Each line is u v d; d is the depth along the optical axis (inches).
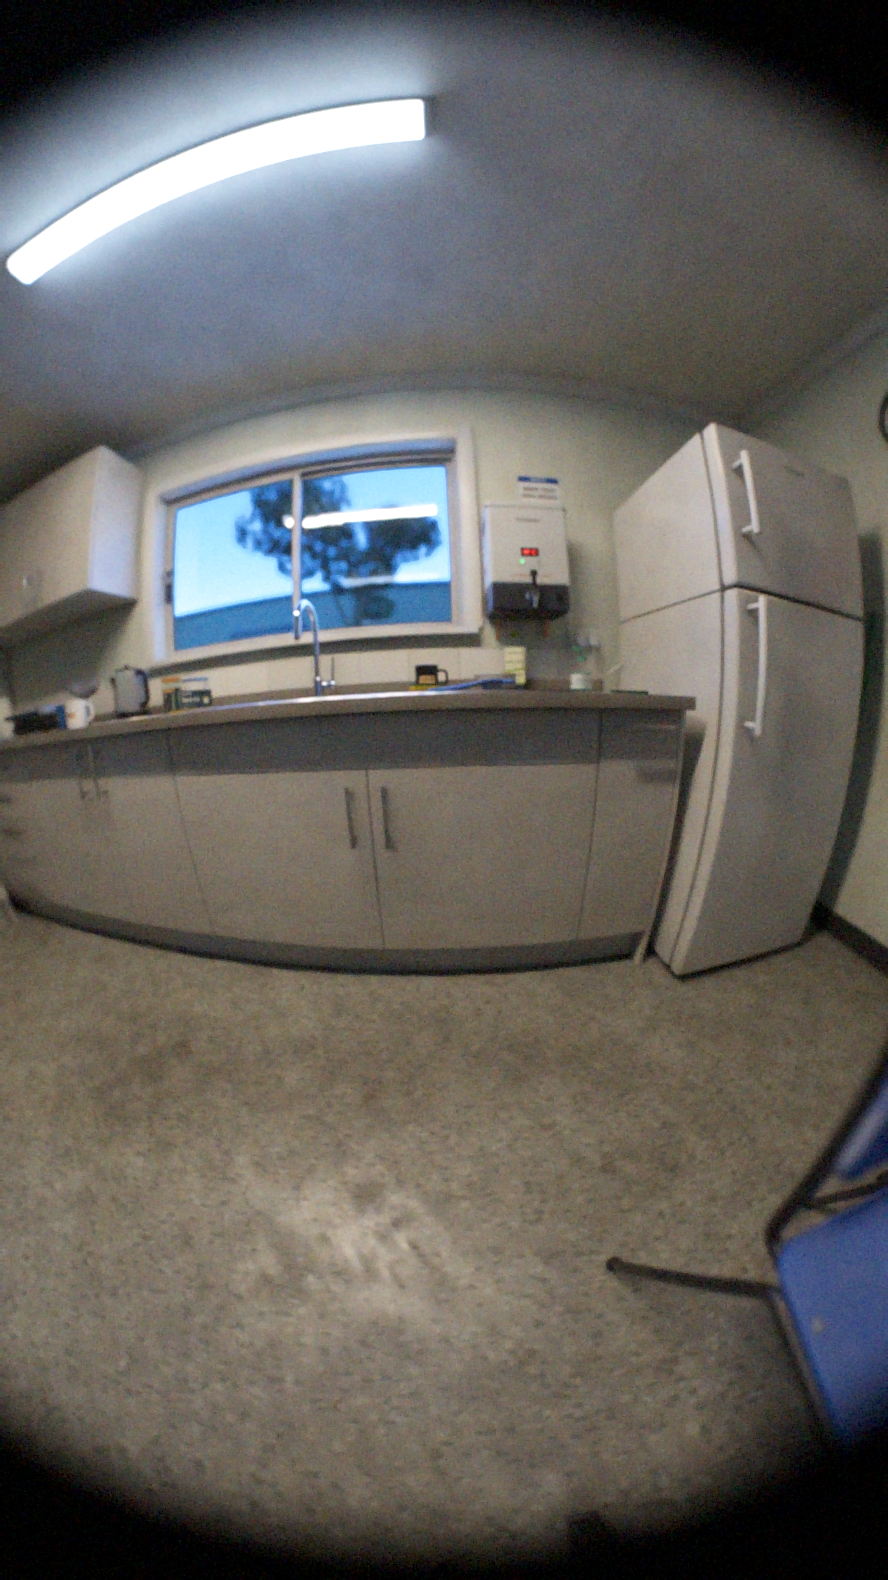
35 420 25.49
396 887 38.94
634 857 37.59
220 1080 26.35
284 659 55.20
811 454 28.39
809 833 31.32
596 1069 27.75
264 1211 15.09
